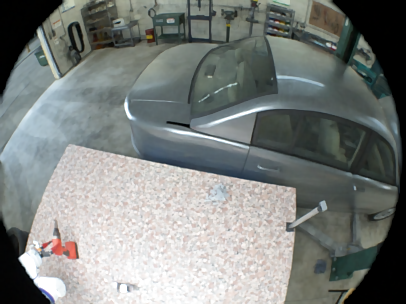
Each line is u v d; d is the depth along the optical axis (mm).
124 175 1210
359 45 2813
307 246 1660
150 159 1568
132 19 4252
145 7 3844
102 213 1054
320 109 934
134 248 941
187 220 1042
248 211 1061
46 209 1035
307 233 1676
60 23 3040
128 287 741
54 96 3476
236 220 1034
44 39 2755
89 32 4266
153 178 1197
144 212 1068
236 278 841
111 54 4425
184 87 1438
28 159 2401
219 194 1112
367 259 950
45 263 795
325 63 1165
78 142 2560
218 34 4362
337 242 1616
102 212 1058
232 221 1032
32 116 3139
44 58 4710
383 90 3030
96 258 884
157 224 1028
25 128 2916
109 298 745
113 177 1202
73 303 672
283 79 1056
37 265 503
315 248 1630
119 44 4480
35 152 2487
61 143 2569
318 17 2863
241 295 780
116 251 923
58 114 3027
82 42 4263
